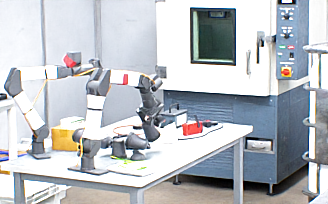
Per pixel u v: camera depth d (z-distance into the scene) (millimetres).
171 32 6540
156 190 6728
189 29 6472
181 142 4709
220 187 6787
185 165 4475
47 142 7185
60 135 4551
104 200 6484
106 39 8241
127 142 4313
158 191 6700
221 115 6582
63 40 7795
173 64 6575
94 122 4101
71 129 4526
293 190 6680
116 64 8237
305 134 6981
